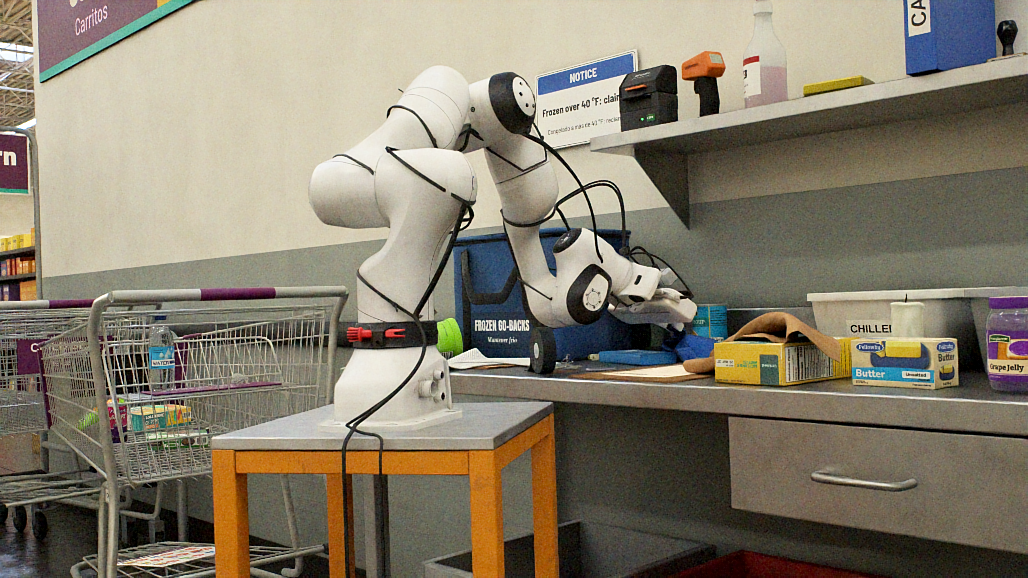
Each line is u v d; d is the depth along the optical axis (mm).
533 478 1523
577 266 1780
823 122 1818
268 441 1244
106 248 4640
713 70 1976
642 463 2314
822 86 1733
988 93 1592
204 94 3887
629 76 2132
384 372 1298
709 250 2165
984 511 1159
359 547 3169
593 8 2397
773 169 2045
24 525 4531
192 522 4034
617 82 2330
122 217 4497
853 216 1919
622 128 2120
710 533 2178
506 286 2102
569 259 1782
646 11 2278
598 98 2374
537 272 1860
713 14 2145
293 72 3402
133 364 3360
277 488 3538
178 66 4049
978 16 1658
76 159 4896
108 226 4618
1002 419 1132
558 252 1795
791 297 2021
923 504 1212
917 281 1830
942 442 1193
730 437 1414
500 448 1214
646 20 2279
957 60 1589
